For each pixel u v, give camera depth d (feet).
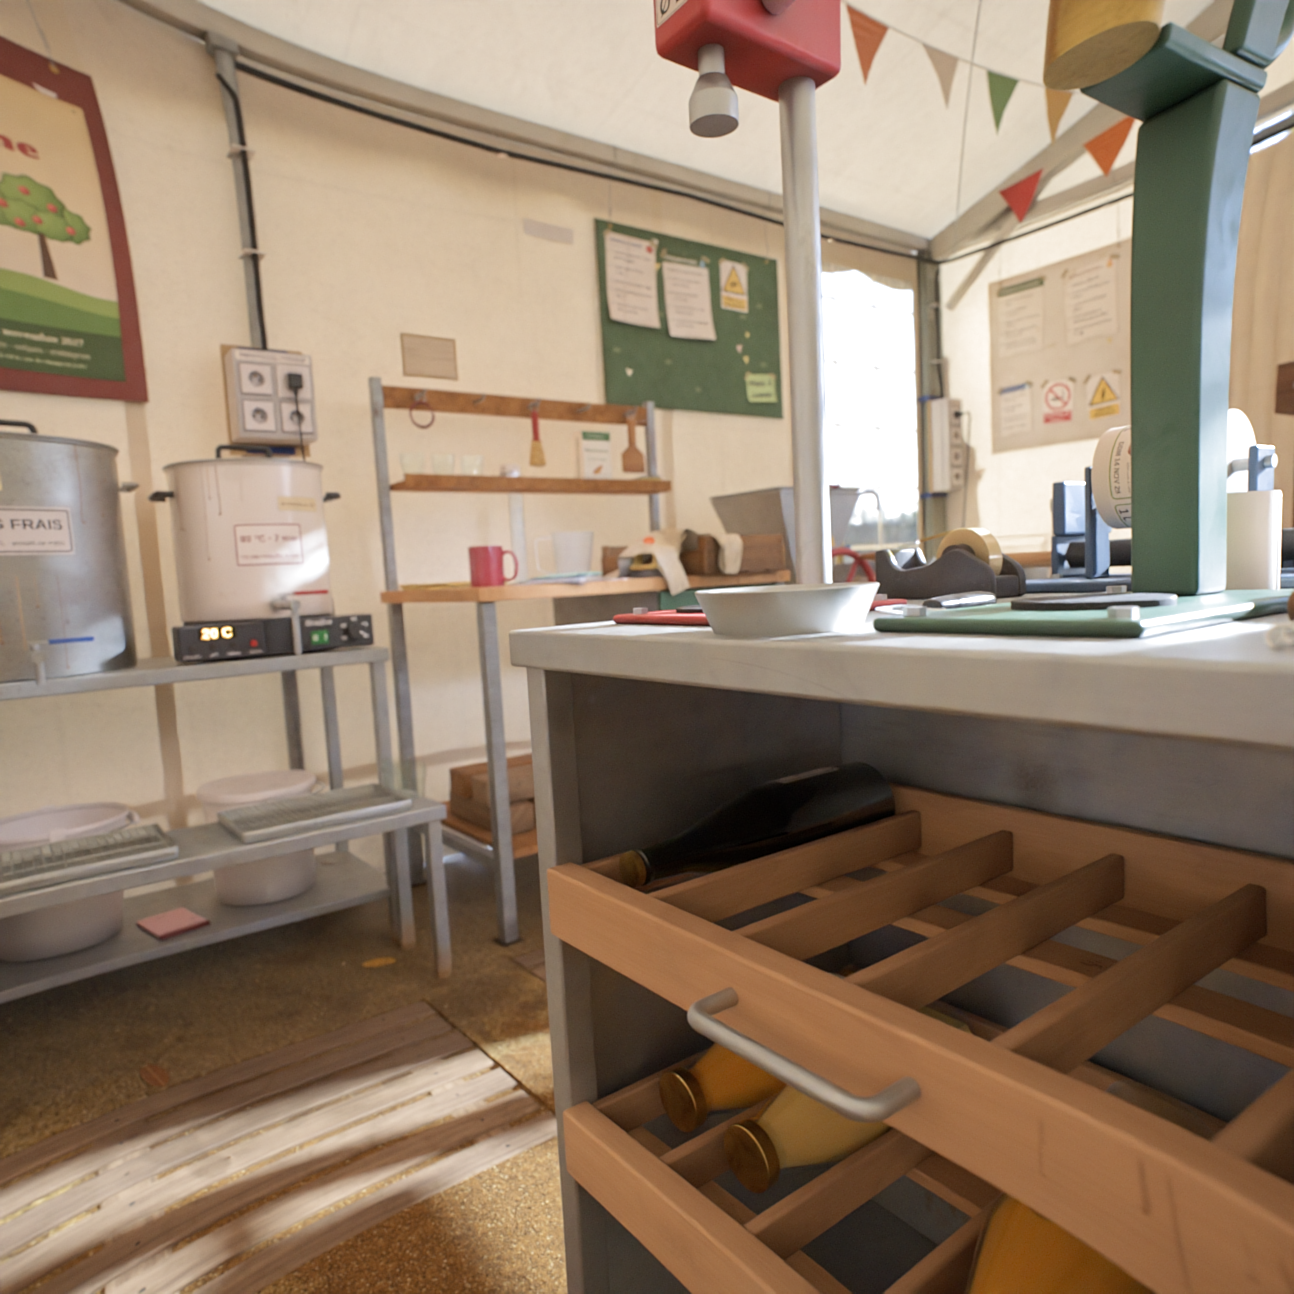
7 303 6.835
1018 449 12.705
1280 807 2.194
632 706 2.720
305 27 7.773
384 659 6.896
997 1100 1.404
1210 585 1.966
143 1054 5.586
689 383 10.779
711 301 10.928
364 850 8.706
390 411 8.669
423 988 6.279
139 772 7.523
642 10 8.269
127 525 7.390
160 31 7.454
